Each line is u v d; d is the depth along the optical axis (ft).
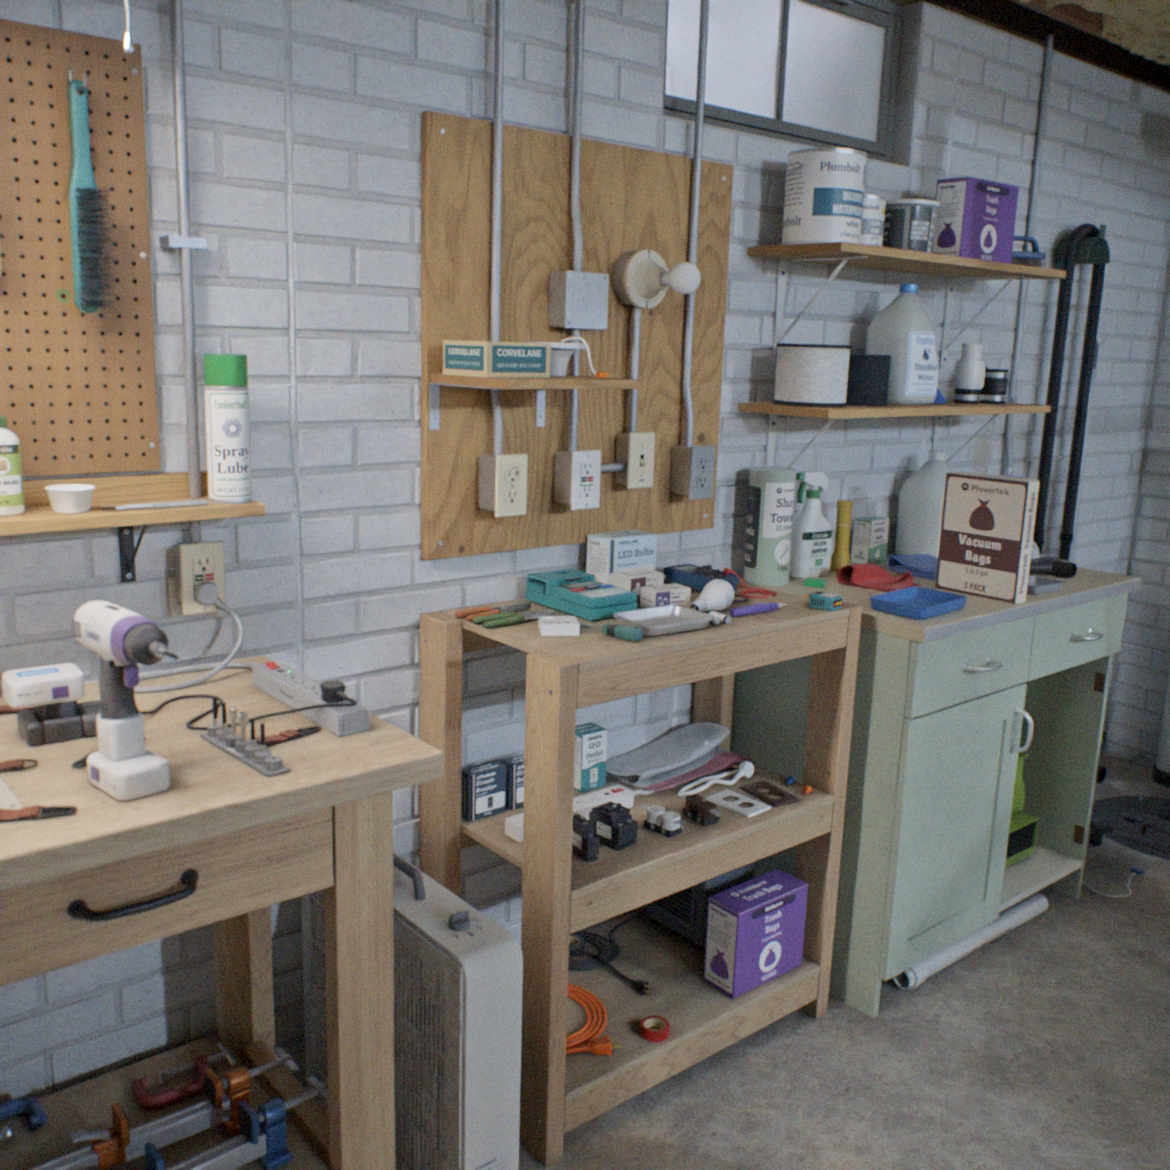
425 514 6.756
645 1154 6.625
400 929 5.711
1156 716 13.048
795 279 8.573
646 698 8.346
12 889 3.980
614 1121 6.900
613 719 8.166
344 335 6.287
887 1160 6.634
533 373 6.390
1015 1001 8.317
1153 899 9.958
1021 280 10.534
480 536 7.031
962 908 8.521
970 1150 6.737
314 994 6.637
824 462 9.175
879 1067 7.501
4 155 4.978
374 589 6.695
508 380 5.956
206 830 4.218
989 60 9.643
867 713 7.786
